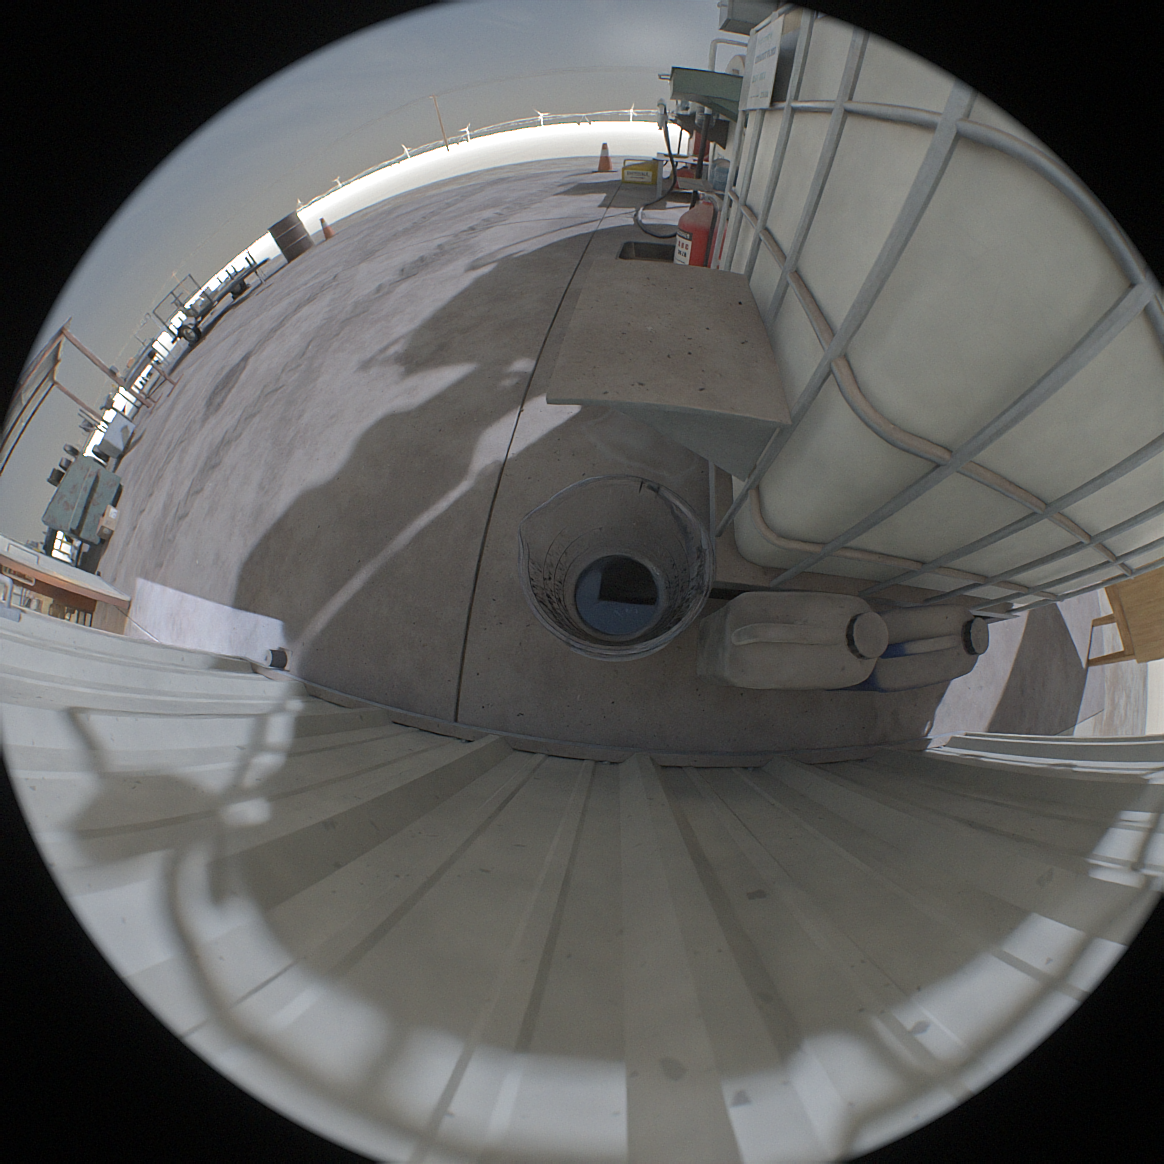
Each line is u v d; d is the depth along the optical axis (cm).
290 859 12.5
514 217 151.8
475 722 73.0
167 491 101.3
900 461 25.2
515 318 107.7
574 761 64.9
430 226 163.6
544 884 21.4
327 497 89.1
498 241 136.0
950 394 15.8
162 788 9.8
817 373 25.5
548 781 50.3
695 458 88.8
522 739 66.9
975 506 27.3
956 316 10.6
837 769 58.9
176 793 10.8
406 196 260.6
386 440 93.5
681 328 35.7
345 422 97.3
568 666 76.1
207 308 161.3
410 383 100.1
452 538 84.0
